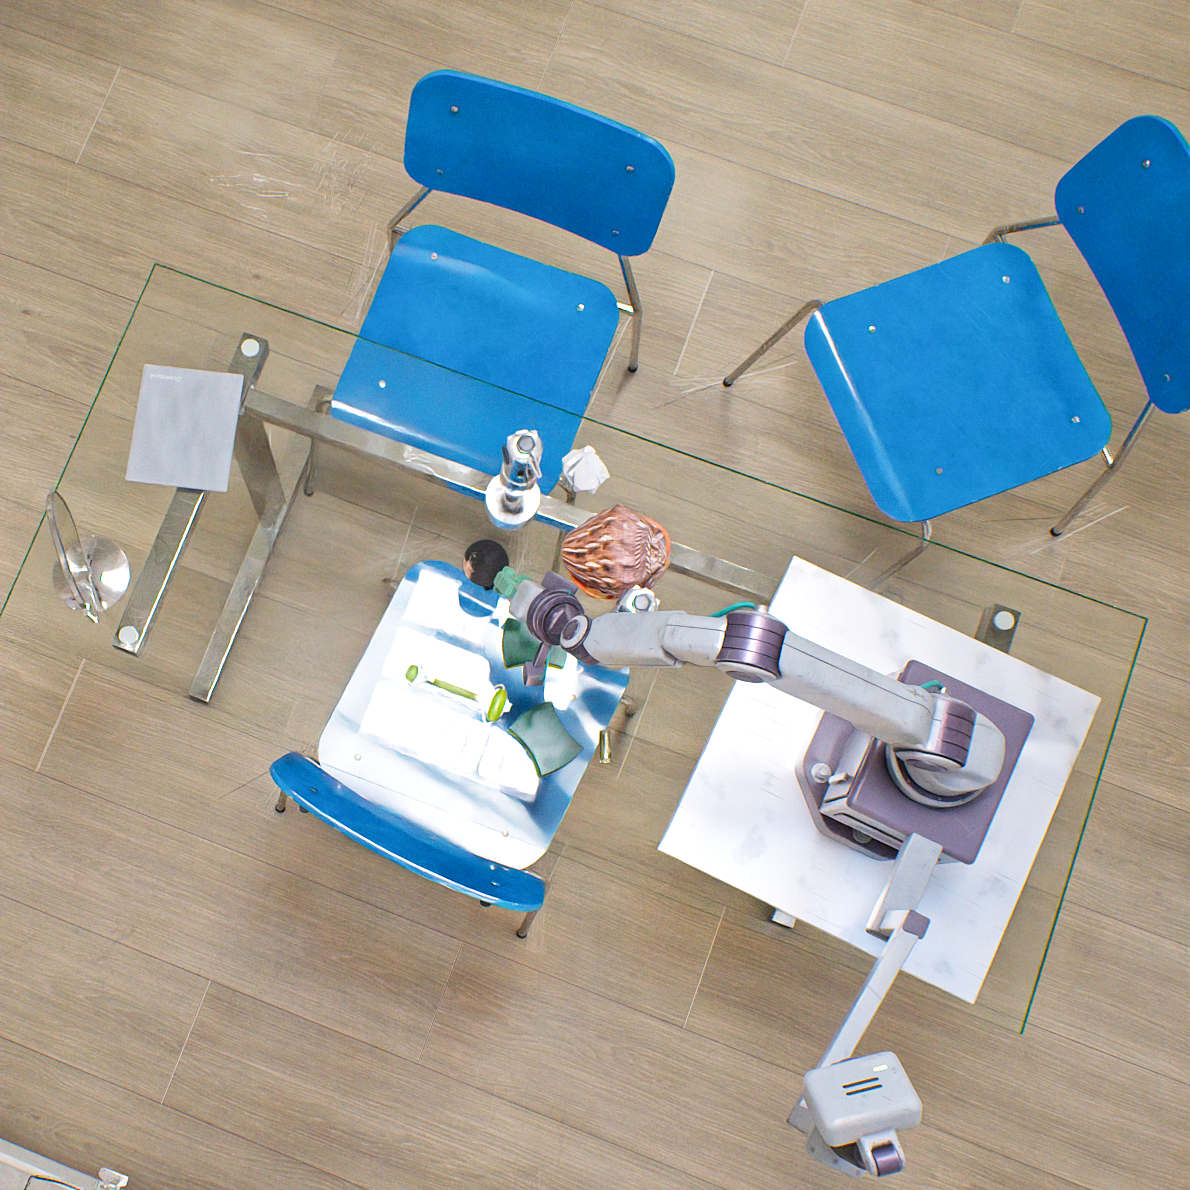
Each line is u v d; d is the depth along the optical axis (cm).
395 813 234.8
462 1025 271.8
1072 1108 266.1
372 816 209.7
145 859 279.0
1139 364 230.9
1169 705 278.9
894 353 246.6
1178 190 215.0
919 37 305.7
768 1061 269.1
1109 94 302.2
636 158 217.7
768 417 291.5
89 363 297.6
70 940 276.6
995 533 286.0
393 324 249.8
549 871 276.5
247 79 308.2
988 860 200.9
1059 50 304.3
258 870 278.0
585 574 205.5
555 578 182.9
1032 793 202.4
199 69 308.9
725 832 202.6
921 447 243.3
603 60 306.7
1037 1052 268.1
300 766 211.6
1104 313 293.6
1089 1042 268.1
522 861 232.0
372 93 306.8
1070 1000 269.6
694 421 291.8
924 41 305.5
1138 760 277.2
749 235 298.7
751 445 290.6
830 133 302.3
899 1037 269.2
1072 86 302.7
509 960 273.7
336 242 300.9
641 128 303.7
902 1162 137.0
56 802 281.4
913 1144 265.8
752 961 272.4
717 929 273.7
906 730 160.9
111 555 212.6
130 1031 273.2
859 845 197.3
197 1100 270.6
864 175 300.4
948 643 206.5
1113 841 274.6
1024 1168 264.5
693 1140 266.9
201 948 275.6
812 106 303.5
